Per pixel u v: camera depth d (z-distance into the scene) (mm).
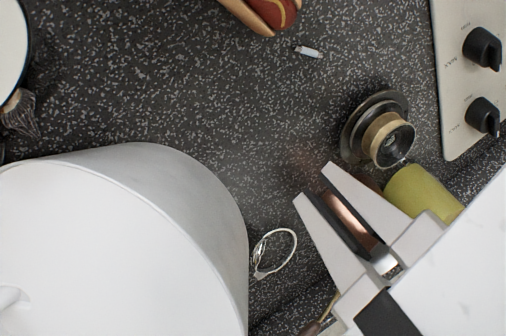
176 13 387
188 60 416
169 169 342
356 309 155
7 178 320
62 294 348
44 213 322
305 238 632
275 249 615
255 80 461
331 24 467
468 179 724
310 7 445
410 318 130
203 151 477
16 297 371
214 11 402
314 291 697
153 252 307
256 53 445
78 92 384
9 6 228
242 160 508
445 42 547
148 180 309
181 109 440
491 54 548
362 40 496
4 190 325
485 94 644
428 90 591
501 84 651
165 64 408
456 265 128
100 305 341
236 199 534
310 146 544
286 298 689
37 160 299
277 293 671
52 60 359
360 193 173
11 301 368
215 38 417
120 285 327
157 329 333
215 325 316
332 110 530
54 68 362
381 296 136
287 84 482
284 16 395
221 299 306
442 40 543
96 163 303
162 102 426
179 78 421
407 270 137
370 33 496
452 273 128
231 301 297
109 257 320
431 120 627
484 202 130
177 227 287
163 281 314
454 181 729
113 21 366
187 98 436
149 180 310
